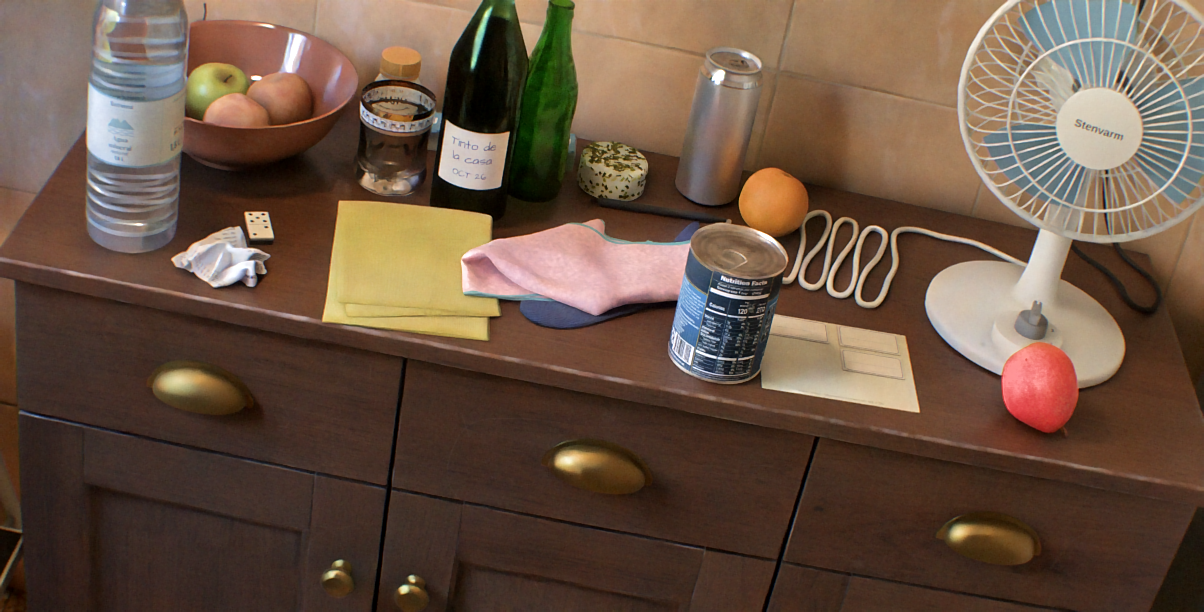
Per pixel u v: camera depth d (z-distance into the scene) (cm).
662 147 194.3
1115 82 158.1
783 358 163.4
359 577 173.4
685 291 156.5
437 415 161.9
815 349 165.6
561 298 163.3
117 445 167.2
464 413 161.5
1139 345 177.1
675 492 164.3
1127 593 166.8
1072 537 163.6
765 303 154.9
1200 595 184.3
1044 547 164.5
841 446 160.0
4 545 213.6
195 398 160.1
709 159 181.2
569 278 166.1
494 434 162.5
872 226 186.5
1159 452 161.4
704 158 181.4
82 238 160.0
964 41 184.4
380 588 173.9
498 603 173.7
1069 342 169.8
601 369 157.1
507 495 166.2
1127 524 162.3
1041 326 166.4
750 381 159.6
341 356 159.3
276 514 170.0
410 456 164.7
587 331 161.7
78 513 172.4
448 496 166.9
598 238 173.6
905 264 182.2
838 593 169.4
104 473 169.3
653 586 170.7
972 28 183.6
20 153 201.2
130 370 162.2
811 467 161.6
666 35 187.1
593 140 194.6
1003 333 167.0
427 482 166.2
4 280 211.1
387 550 171.1
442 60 190.8
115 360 161.8
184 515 172.0
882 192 194.9
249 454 166.3
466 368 157.1
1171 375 173.3
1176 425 165.7
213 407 160.5
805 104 190.1
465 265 164.0
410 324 157.3
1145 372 172.9
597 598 173.0
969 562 166.1
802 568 168.1
